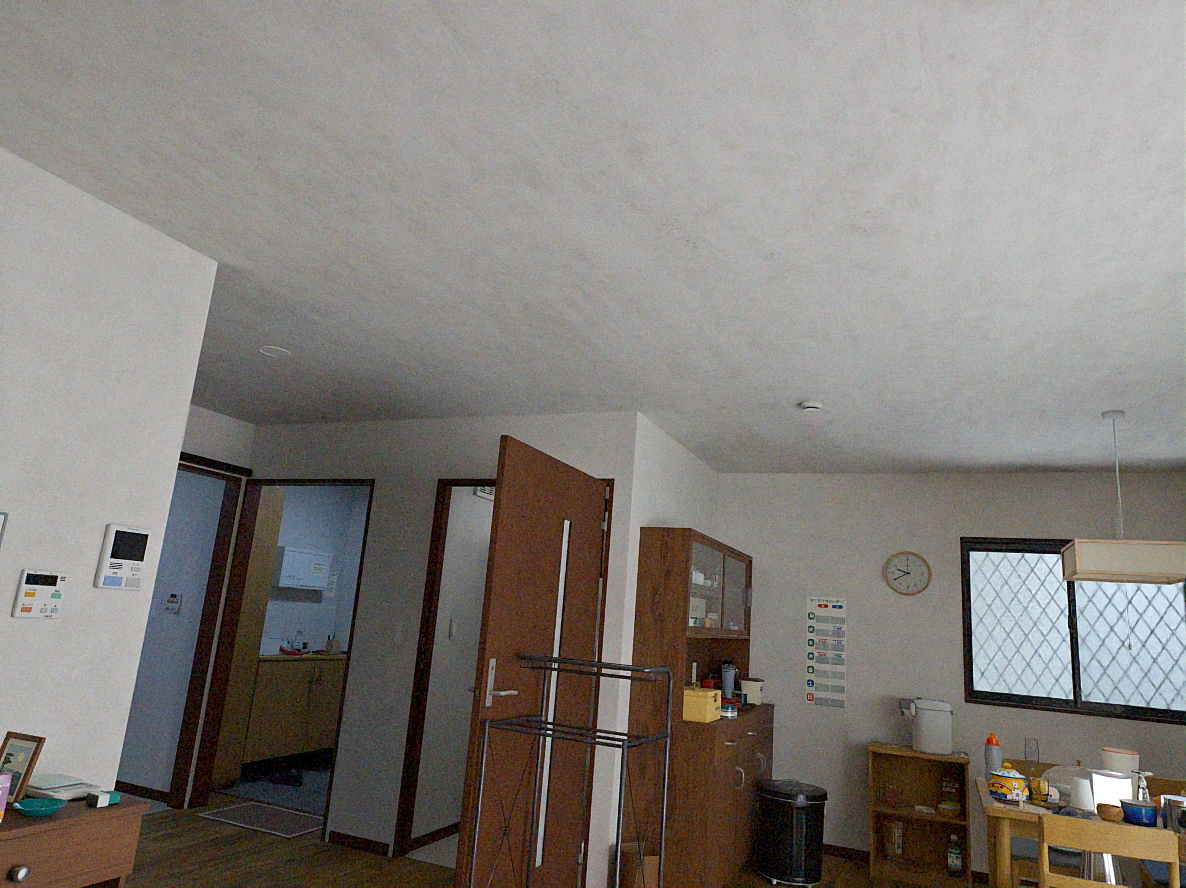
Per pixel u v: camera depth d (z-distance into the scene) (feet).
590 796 12.252
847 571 16.792
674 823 12.152
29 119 6.301
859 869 14.844
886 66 4.982
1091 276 7.513
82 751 7.281
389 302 9.547
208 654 15.901
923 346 9.610
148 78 5.673
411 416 15.251
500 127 5.922
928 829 15.037
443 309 9.636
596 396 12.882
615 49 5.019
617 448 13.493
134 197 7.442
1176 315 8.209
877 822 15.407
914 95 5.225
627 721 12.795
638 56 5.065
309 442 16.395
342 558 22.247
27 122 6.345
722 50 4.955
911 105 5.324
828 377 11.034
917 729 14.767
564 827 11.622
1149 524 14.818
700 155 6.076
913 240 7.104
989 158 5.832
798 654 16.799
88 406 7.396
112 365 7.620
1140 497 14.976
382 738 14.024
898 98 5.266
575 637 12.103
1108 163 5.781
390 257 8.301
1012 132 5.520
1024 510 15.713
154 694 16.493
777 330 9.467
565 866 11.628
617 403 13.199
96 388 7.470
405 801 13.624
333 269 8.717
